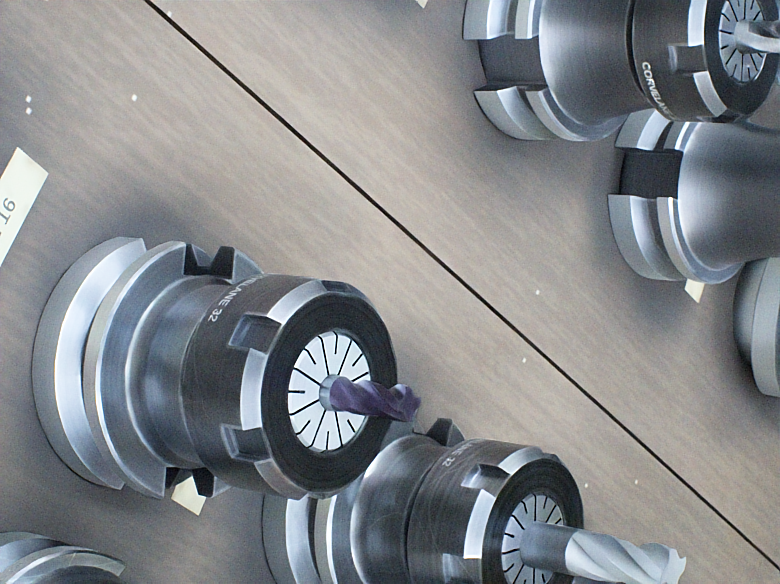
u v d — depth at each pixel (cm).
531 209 56.7
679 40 49.4
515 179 56.0
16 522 42.4
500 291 55.8
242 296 40.1
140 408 41.5
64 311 42.0
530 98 52.9
